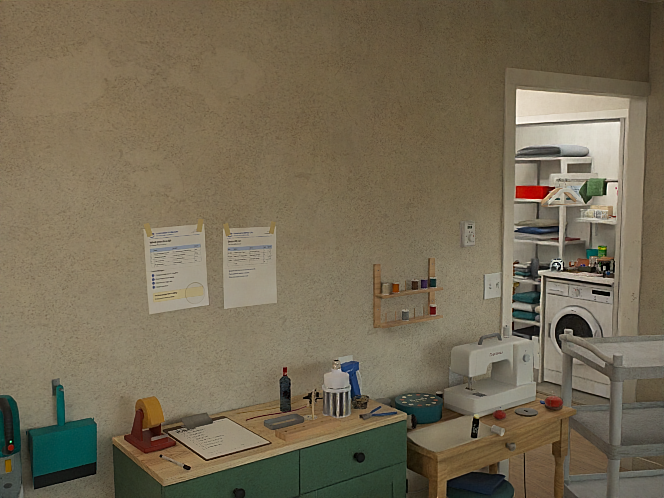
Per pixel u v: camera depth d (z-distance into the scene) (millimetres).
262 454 2231
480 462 2786
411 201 3061
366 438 2471
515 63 3361
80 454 2263
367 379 3005
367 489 2494
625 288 4190
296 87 2682
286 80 2655
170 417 2502
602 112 5028
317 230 2793
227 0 2491
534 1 3401
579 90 3651
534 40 3424
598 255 6002
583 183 6075
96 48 2248
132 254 2373
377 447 2503
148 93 2357
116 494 2373
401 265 3060
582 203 6160
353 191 2878
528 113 5544
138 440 2286
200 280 2521
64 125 2212
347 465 2432
